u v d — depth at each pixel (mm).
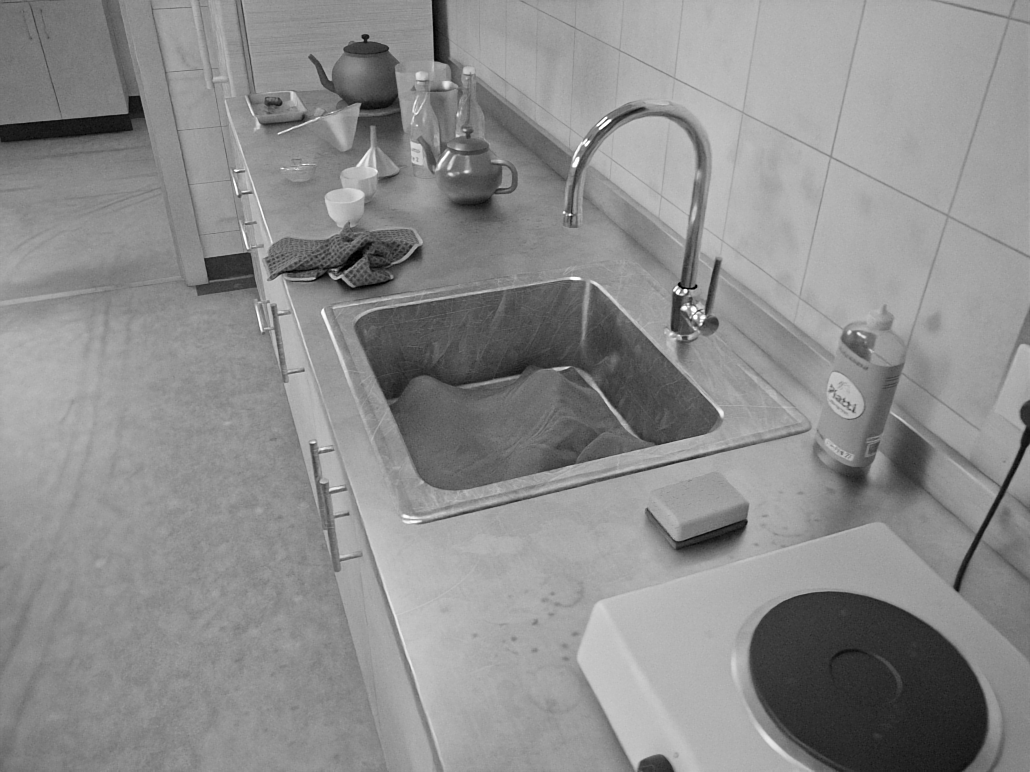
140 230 3792
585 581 889
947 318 958
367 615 1360
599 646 749
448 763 718
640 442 1261
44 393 2740
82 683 1840
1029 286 853
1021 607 865
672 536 927
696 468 1043
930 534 951
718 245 1367
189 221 3223
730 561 914
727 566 794
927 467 1001
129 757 1698
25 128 4756
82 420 2623
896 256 1013
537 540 938
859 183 1048
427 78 1748
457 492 998
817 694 666
